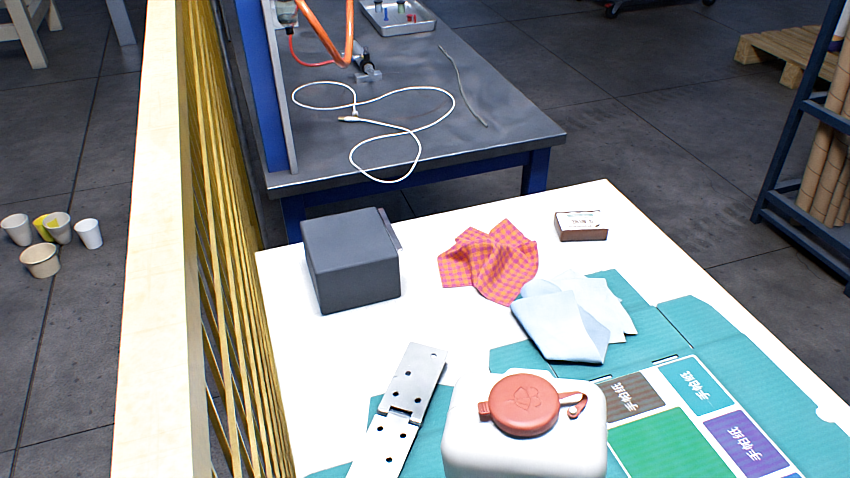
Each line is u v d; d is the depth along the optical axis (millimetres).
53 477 1509
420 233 947
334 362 745
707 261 2121
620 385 706
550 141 1193
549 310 775
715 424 661
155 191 314
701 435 651
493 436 458
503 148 1166
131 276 261
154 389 213
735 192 2456
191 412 208
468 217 978
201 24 1566
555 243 921
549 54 3653
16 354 1834
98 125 3024
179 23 574
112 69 3596
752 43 3391
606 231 913
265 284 859
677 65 3492
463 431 465
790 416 667
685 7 4321
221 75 1784
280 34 1668
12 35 3493
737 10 4253
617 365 729
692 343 754
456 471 464
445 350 727
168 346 229
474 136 1190
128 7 4551
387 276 802
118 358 1816
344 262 777
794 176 2544
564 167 2629
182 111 414
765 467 620
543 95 3202
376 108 1295
